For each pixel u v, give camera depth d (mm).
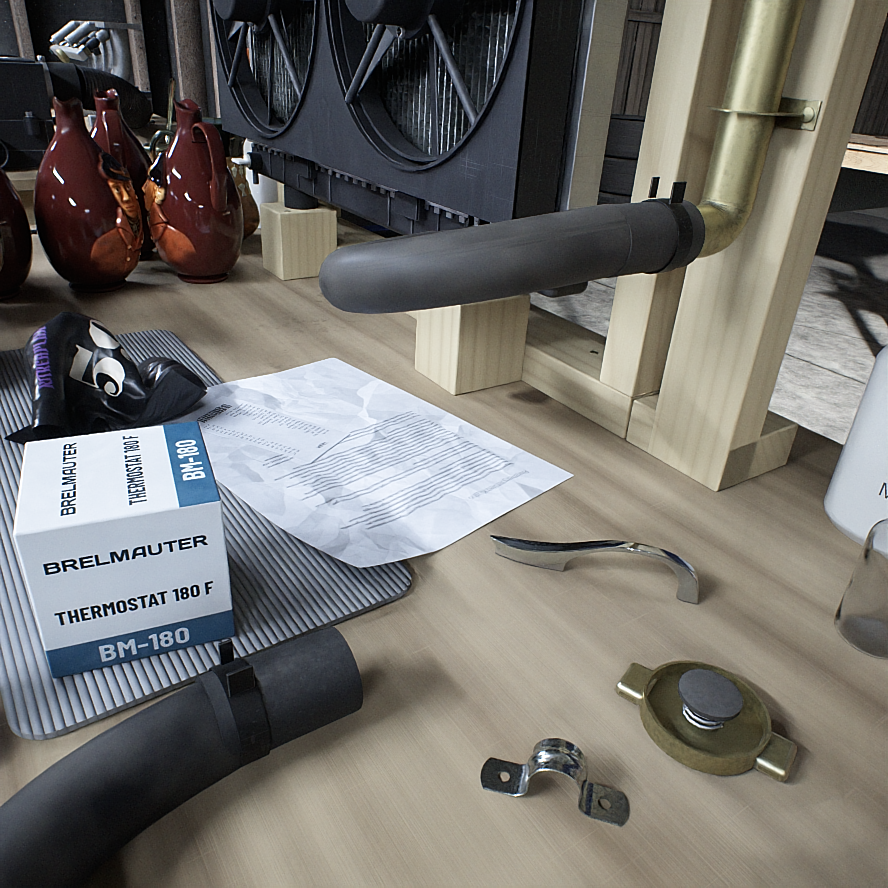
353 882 273
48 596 322
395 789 308
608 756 329
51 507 320
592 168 529
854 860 292
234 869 274
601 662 380
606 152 4143
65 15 2795
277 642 373
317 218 940
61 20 2795
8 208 773
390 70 694
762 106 417
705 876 283
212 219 862
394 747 326
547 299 3685
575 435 609
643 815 304
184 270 896
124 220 824
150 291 879
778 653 394
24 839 240
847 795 318
